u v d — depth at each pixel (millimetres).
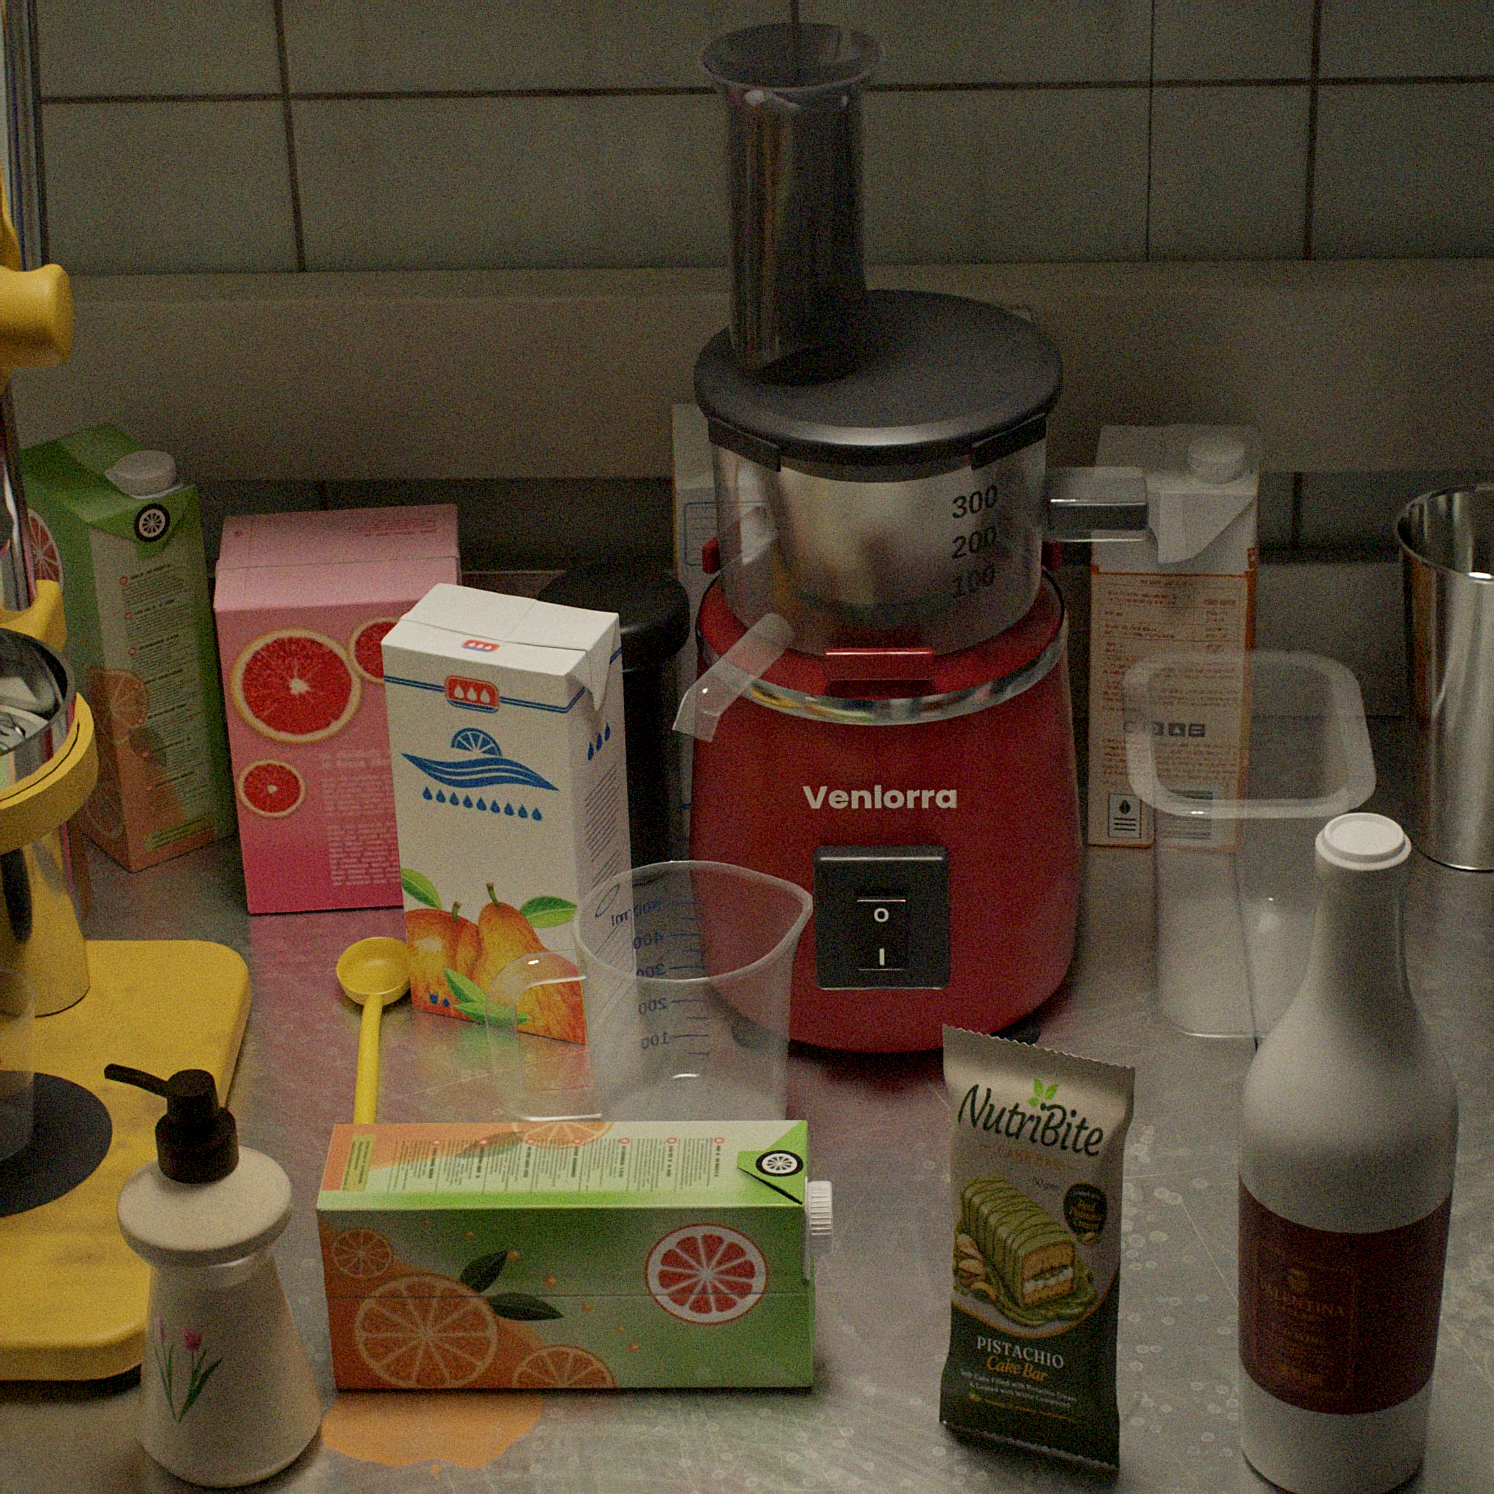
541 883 1811
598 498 2063
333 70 1953
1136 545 1896
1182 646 1918
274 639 1876
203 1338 1556
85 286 1994
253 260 2005
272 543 1922
